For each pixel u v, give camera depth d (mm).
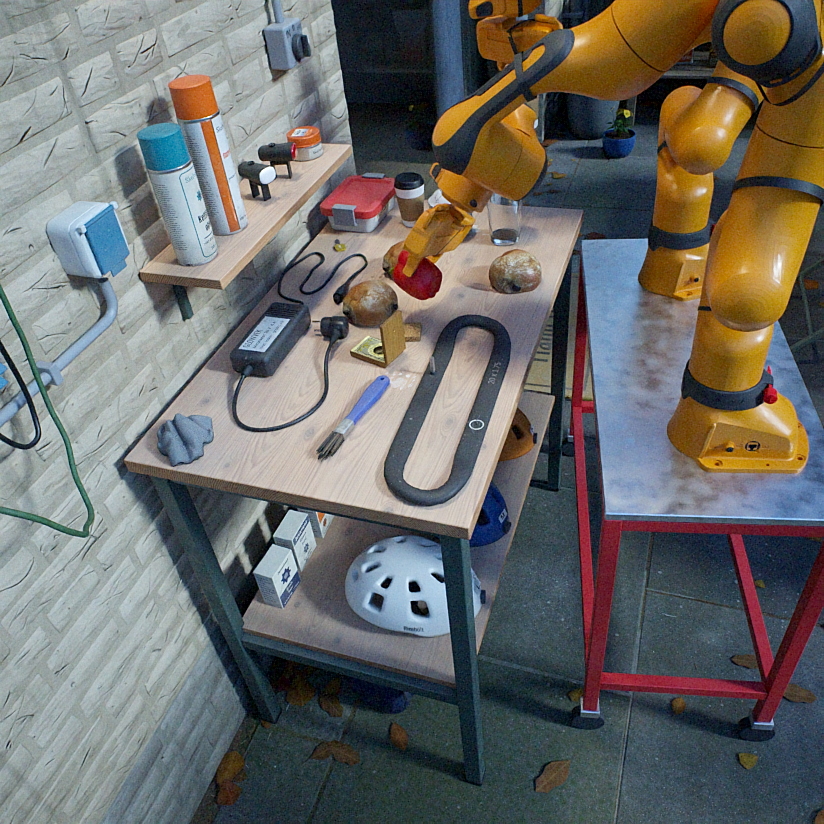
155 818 1448
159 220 1203
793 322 2696
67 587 1129
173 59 1180
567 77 970
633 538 2033
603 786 1558
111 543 1205
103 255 1014
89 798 1252
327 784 1612
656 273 1614
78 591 1152
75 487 1114
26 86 931
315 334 1377
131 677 1309
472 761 1513
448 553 1080
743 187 977
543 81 983
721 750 1592
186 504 1256
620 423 1332
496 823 1523
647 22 898
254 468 1122
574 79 970
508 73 1014
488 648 1822
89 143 1042
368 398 1199
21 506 1019
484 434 1128
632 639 1806
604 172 3773
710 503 1176
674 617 1841
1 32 888
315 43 1590
